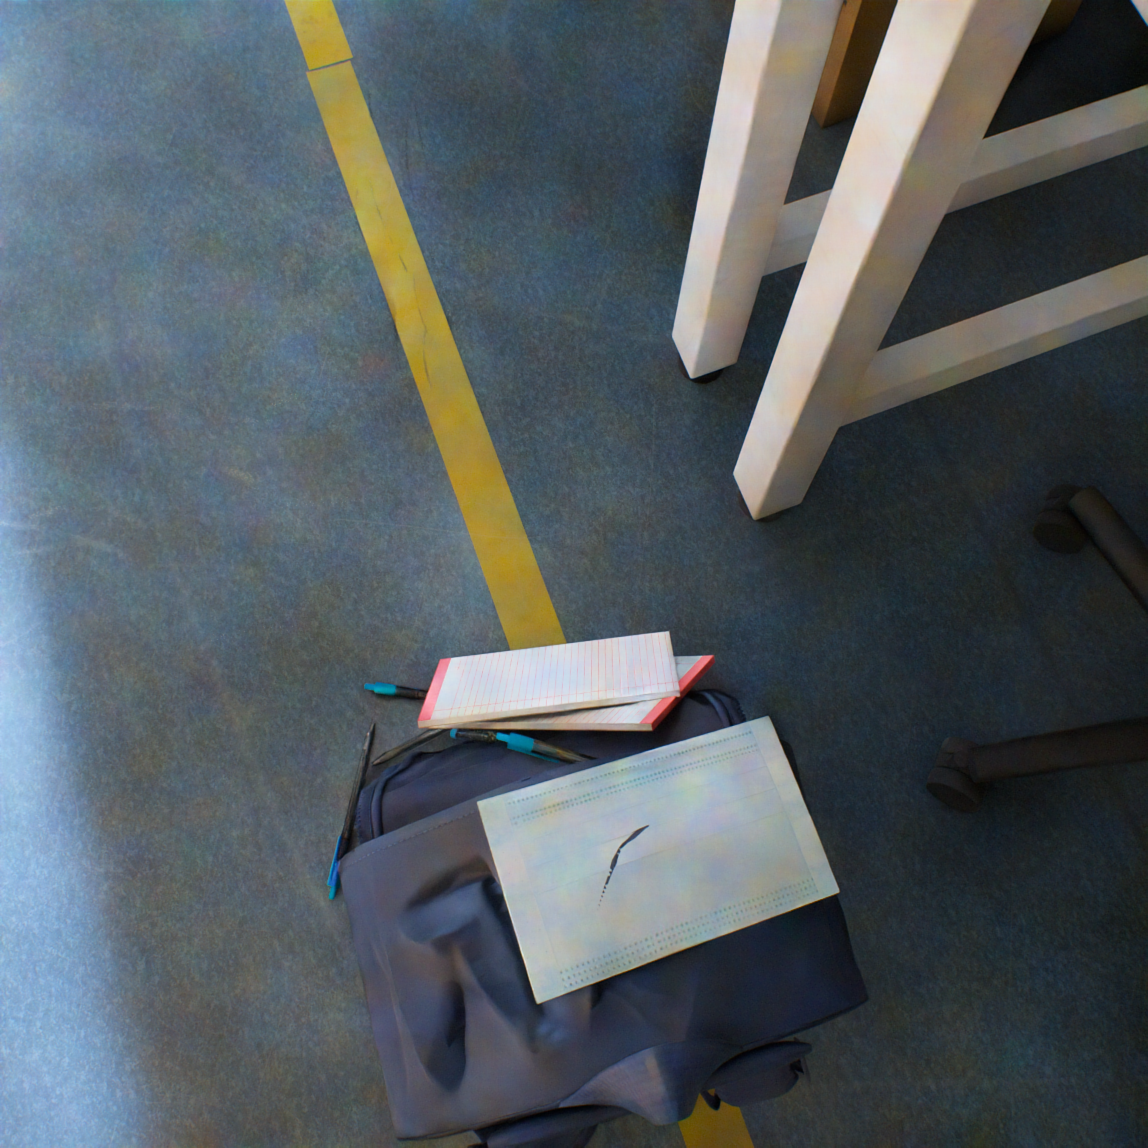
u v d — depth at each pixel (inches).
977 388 43.23
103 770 37.78
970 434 42.57
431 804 31.51
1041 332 35.83
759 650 39.58
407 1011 23.11
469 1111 21.88
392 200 45.63
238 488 41.30
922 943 36.36
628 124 47.15
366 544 40.66
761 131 30.71
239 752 38.06
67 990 35.45
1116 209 46.13
